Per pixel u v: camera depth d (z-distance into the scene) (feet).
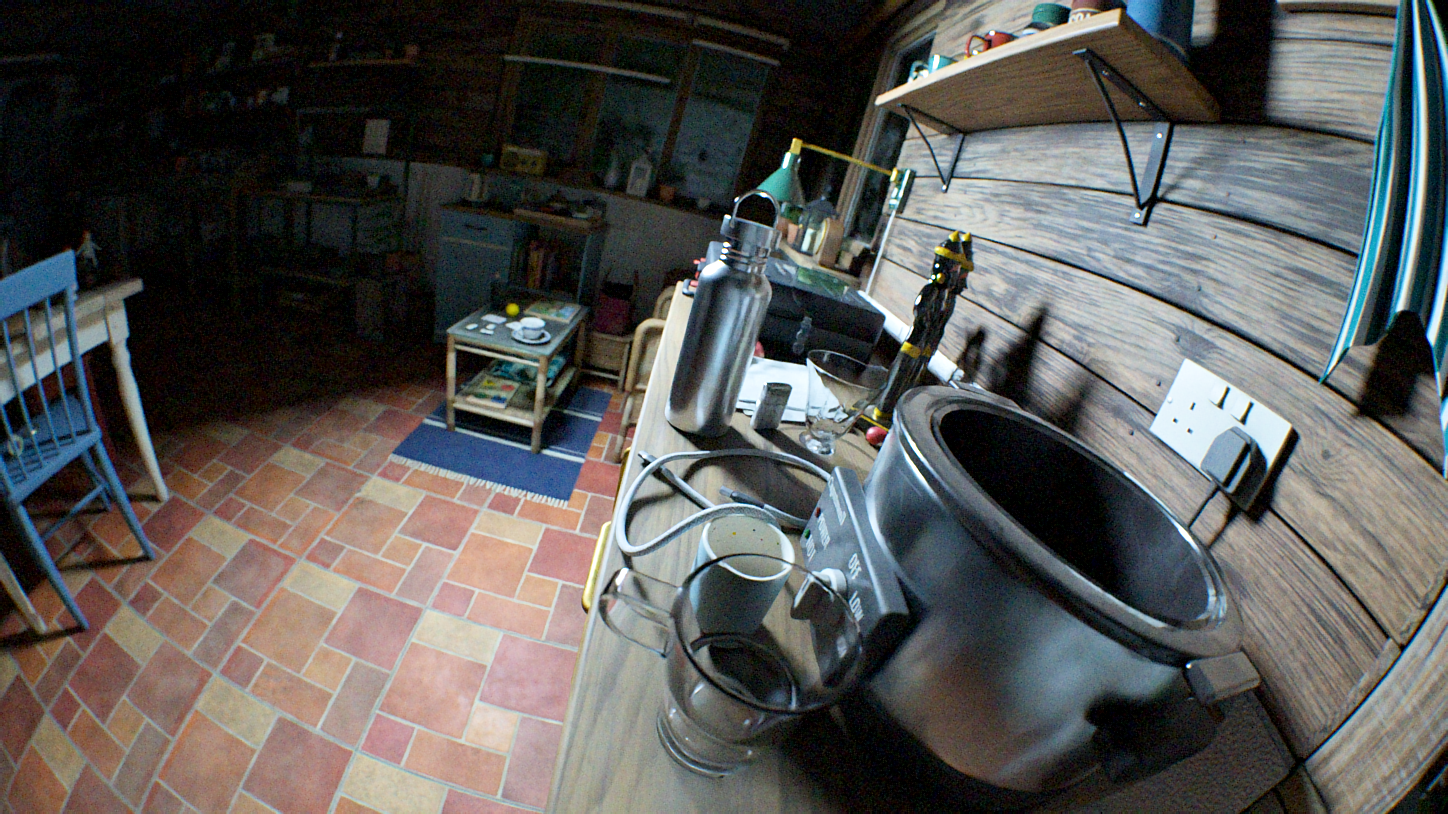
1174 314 1.149
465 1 6.213
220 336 5.940
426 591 3.737
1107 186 1.483
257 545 3.282
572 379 7.751
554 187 8.092
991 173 2.410
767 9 6.500
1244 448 0.764
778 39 6.683
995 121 2.229
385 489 4.625
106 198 4.865
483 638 3.545
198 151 6.203
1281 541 0.637
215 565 2.850
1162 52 0.778
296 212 7.865
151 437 3.508
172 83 5.155
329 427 5.139
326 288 8.762
